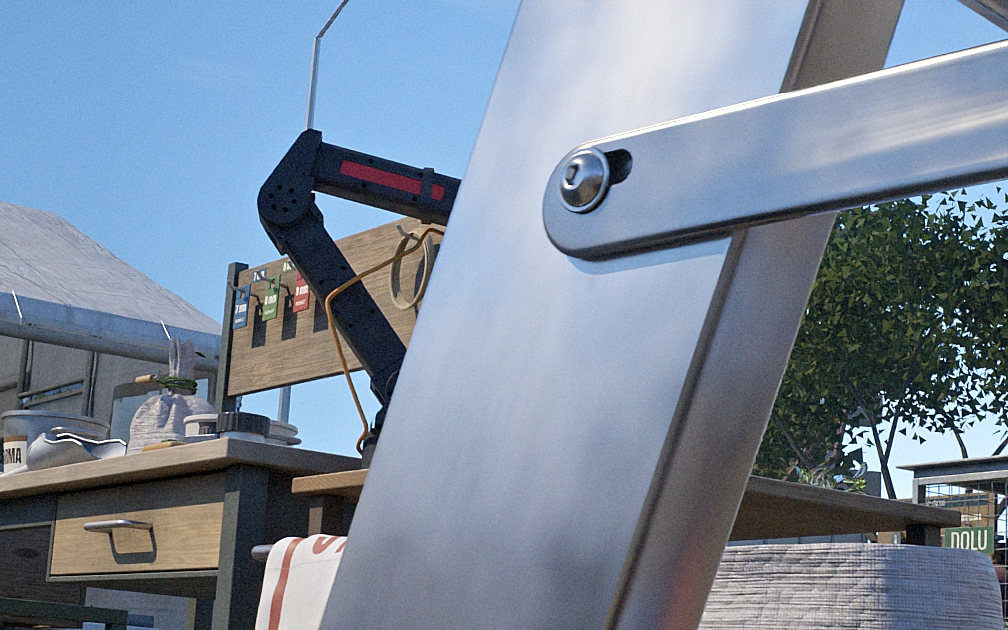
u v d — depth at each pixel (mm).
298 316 3046
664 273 354
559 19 392
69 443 2463
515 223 389
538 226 384
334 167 1972
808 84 344
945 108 308
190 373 3031
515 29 403
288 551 1732
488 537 375
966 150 303
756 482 1664
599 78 379
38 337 6591
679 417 345
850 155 321
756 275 348
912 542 1846
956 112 306
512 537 370
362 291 1945
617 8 380
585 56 384
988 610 1269
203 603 3096
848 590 1245
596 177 365
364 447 1921
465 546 380
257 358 3140
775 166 334
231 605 1893
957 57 308
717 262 345
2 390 9439
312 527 1875
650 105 367
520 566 367
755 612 1288
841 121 324
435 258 2727
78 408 8572
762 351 355
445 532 386
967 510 6316
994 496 6230
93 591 8064
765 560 1291
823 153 326
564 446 365
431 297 405
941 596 1244
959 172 303
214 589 2207
